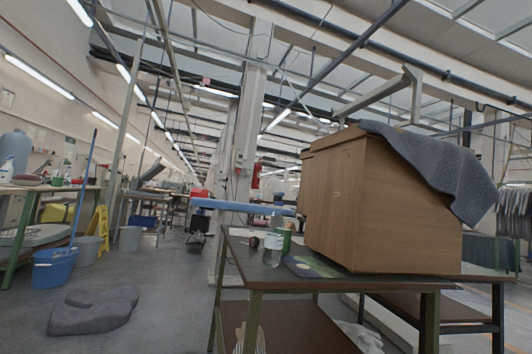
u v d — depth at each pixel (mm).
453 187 766
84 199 2983
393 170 753
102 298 1586
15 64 3507
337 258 767
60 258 1748
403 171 768
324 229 876
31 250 1936
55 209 3688
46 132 4499
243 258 728
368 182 717
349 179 774
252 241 896
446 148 806
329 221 852
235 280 2238
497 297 1049
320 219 917
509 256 4572
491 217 5173
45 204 3727
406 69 1765
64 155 5138
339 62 3006
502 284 1051
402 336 1572
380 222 725
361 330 1647
